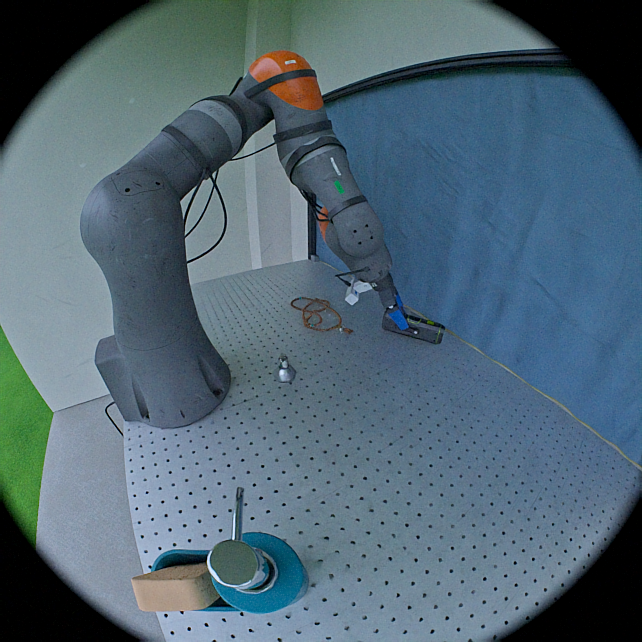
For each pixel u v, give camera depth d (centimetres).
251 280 102.0
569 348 39.2
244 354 61.6
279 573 14.0
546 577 14.5
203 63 82.9
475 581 18.2
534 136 31.7
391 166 69.8
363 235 48.5
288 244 148.7
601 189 24.0
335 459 38.4
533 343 47.5
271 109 42.9
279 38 80.2
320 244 117.6
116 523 70.5
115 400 38.5
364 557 25.1
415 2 32.6
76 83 50.7
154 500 28.8
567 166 28.7
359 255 51.5
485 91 35.3
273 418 45.5
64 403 118.4
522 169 37.9
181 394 41.1
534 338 47.1
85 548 53.2
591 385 34.6
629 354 25.7
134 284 29.2
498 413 43.9
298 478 35.3
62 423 109.5
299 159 44.2
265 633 14.6
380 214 80.5
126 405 40.0
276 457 38.5
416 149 59.3
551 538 19.4
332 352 62.7
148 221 26.8
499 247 49.8
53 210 77.6
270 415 46.1
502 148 39.4
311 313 77.2
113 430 116.4
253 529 27.7
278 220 138.1
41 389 104.0
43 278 87.4
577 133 23.4
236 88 40.0
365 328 71.9
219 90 97.4
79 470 87.0
